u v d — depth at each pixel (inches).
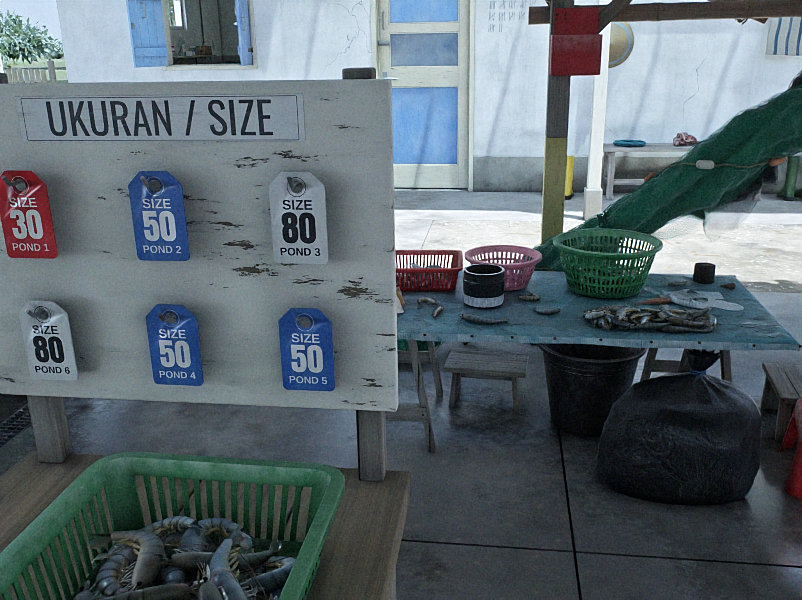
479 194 269.83
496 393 117.23
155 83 29.70
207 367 33.34
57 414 36.47
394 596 35.98
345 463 98.46
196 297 32.34
